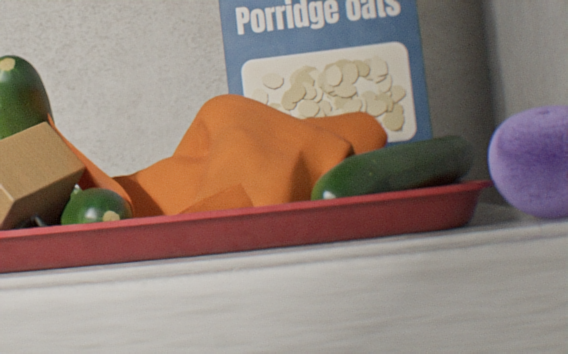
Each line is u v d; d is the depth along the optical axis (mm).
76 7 1409
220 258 814
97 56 1400
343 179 858
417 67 1181
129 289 750
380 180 866
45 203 969
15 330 756
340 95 1197
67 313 752
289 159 939
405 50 1185
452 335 714
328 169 954
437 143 935
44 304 756
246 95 1220
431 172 908
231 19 1230
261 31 1222
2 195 926
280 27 1217
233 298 737
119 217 899
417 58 1182
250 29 1224
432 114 1334
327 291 728
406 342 718
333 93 1199
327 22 1206
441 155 923
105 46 1400
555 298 706
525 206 827
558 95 990
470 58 1333
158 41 1391
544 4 1007
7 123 994
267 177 917
